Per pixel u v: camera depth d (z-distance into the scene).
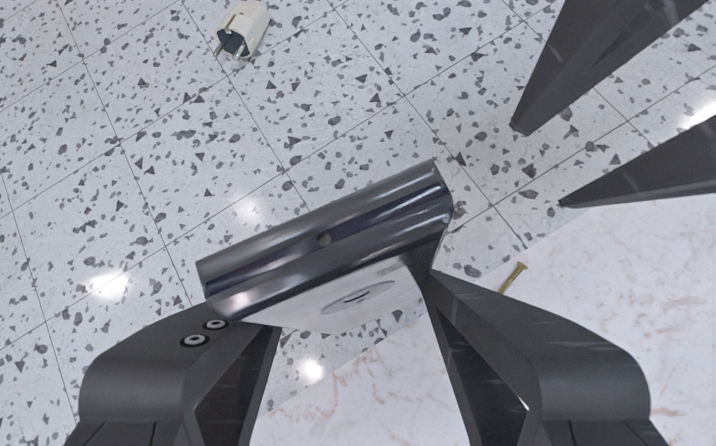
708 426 0.226
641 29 0.079
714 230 0.253
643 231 0.260
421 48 0.328
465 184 0.289
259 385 0.112
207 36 0.372
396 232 0.070
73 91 0.381
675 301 0.246
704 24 0.292
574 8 0.075
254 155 0.327
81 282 0.321
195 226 0.318
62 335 0.311
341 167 0.310
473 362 0.112
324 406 0.264
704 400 0.229
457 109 0.307
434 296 0.128
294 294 0.070
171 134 0.347
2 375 0.310
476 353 0.114
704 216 0.256
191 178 0.331
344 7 0.353
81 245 0.331
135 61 0.378
